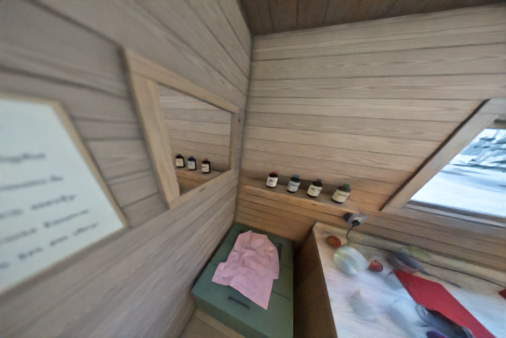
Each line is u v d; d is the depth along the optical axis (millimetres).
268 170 757
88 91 164
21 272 152
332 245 672
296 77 518
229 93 464
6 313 155
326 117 543
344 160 594
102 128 186
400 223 635
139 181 257
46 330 193
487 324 428
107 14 160
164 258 397
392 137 502
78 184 175
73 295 213
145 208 287
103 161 198
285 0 360
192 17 260
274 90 565
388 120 482
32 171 140
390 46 403
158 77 219
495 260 567
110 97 184
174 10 227
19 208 139
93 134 179
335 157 601
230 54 405
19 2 114
